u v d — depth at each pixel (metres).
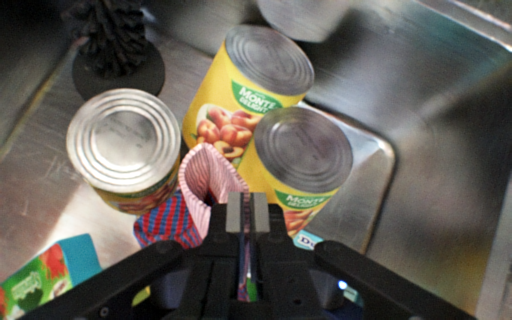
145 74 0.430
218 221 0.177
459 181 0.318
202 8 0.390
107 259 0.390
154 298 0.149
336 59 0.377
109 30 0.323
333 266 0.143
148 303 0.153
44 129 0.412
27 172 0.399
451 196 0.319
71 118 0.418
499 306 0.242
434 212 0.333
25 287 0.309
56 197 0.397
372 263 0.144
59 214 0.394
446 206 0.320
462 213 0.295
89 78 0.420
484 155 0.302
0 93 0.359
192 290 0.121
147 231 0.387
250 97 0.333
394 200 0.419
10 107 0.383
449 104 0.361
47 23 0.379
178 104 0.439
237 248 0.150
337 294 0.150
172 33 0.450
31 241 0.384
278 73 0.343
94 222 0.397
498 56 0.299
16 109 0.394
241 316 0.121
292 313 0.113
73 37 0.341
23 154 0.402
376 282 0.135
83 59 0.426
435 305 0.125
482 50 0.301
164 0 0.403
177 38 0.453
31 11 0.349
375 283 0.134
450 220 0.306
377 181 0.452
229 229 0.164
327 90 0.427
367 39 0.338
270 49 0.357
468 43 0.301
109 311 0.126
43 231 0.388
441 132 0.380
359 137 0.462
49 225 0.390
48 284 0.281
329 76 0.404
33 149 0.405
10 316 0.336
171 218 0.399
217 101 0.350
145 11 0.433
